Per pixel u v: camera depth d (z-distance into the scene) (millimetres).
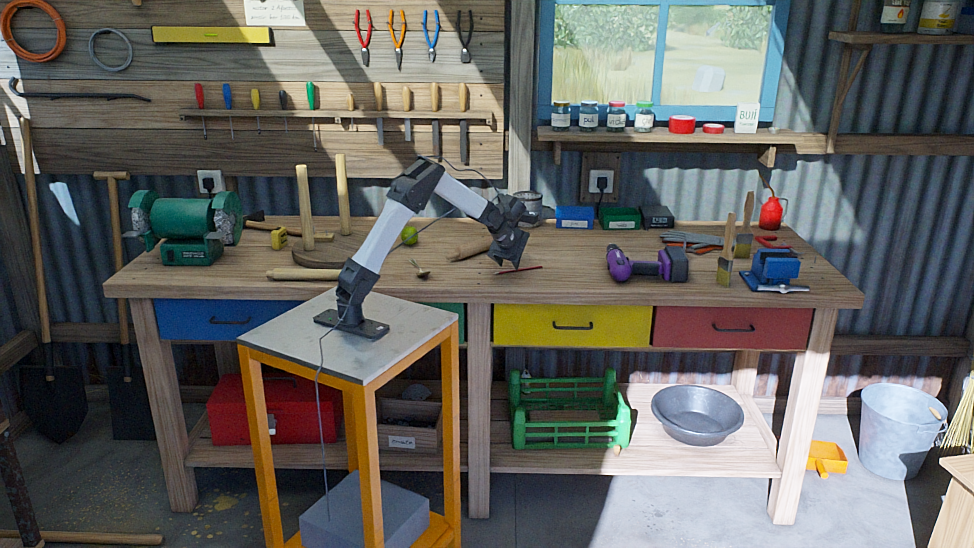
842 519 2496
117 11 2485
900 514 2521
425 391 2786
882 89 2606
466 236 2520
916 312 2951
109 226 2873
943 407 2663
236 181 2772
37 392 2822
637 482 2671
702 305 2107
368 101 2582
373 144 2641
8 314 2888
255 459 1910
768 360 3037
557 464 2431
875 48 2562
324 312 1888
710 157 2725
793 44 2558
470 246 2321
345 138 2635
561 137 2490
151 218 2193
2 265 2866
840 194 2760
